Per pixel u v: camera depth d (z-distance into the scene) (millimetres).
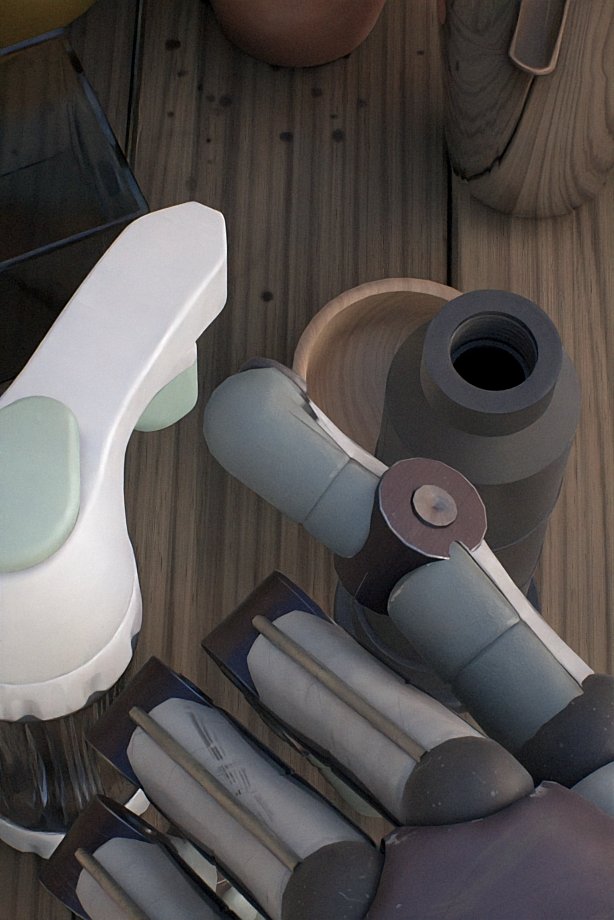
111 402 580
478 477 531
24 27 847
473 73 764
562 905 296
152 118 858
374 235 841
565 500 801
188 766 335
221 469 802
